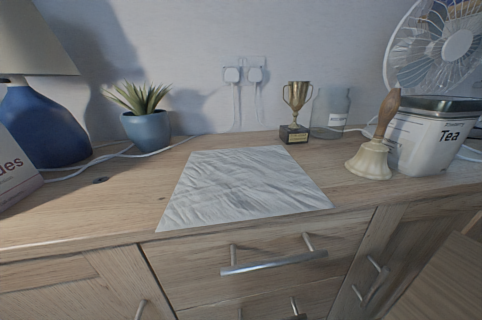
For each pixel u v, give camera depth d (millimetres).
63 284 248
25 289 239
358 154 319
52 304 264
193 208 235
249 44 485
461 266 272
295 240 285
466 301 230
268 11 457
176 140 507
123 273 248
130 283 262
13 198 249
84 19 403
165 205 243
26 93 316
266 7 453
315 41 511
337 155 391
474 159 350
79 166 350
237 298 344
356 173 310
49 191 279
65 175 326
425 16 512
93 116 500
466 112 252
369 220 296
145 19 422
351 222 289
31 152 321
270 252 288
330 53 534
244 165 349
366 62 567
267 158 378
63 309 275
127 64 457
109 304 290
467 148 402
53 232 202
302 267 330
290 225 264
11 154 253
